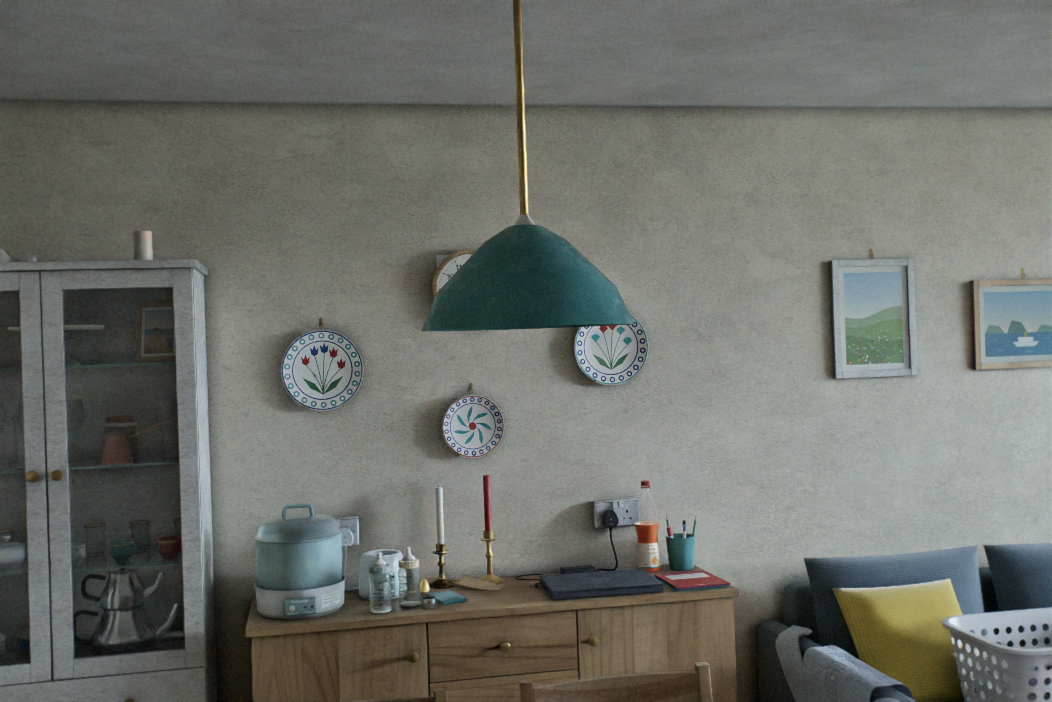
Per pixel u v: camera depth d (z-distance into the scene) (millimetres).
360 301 3501
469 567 3563
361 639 3087
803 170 3794
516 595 3305
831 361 3809
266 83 3190
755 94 3559
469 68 3093
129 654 3036
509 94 3434
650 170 3688
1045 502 3964
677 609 3265
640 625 3243
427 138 3545
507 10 2565
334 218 3487
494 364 3582
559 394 3624
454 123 3562
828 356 3807
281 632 3033
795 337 3784
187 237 3401
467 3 2503
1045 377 3967
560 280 1512
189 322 3071
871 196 3842
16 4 2415
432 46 2852
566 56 2998
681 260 3707
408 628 3112
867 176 3839
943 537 3886
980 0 2627
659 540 3686
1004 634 3326
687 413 3708
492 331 3582
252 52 2855
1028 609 3368
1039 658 2962
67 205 3335
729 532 3734
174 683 3057
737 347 3744
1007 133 3944
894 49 3054
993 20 2803
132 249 3370
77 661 3010
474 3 2504
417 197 3538
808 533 3789
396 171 3525
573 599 3230
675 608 3264
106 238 3356
